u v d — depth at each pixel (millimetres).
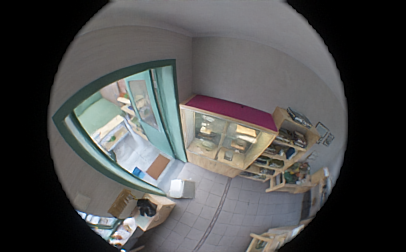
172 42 589
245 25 328
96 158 284
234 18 272
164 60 610
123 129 2572
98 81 225
